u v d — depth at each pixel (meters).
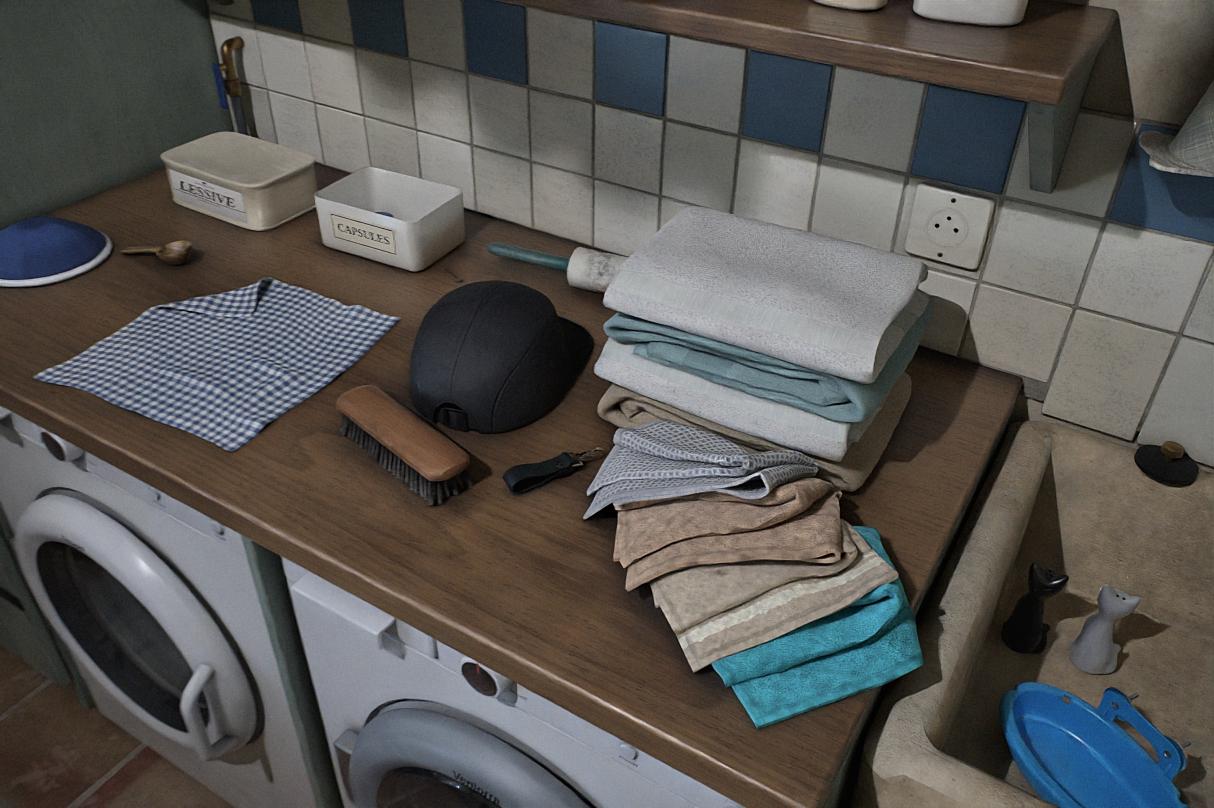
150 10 1.457
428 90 1.377
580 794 0.999
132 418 1.031
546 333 1.038
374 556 0.876
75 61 1.386
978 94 0.995
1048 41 0.814
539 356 1.024
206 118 1.598
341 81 1.457
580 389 1.089
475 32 1.285
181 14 1.501
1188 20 0.880
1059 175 0.993
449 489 0.950
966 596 0.905
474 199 1.437
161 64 1.500
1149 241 0.980
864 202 1.118
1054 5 0.908
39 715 1.786
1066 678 1.068
